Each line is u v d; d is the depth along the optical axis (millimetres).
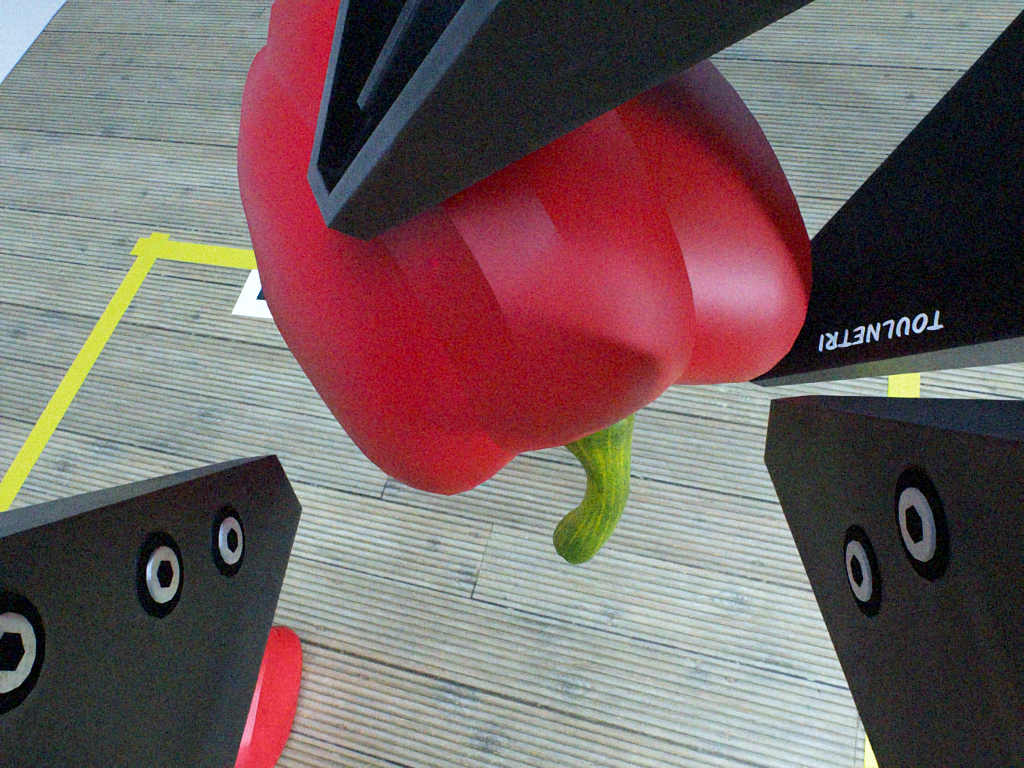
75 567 59
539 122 61
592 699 333
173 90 588
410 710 343
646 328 96
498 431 107
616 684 334
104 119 584
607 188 92
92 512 61
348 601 371
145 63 611
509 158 67
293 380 439
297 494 404
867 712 72
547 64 54
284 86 100
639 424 392
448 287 94
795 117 474
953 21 493
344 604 371
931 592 56
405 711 343
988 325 108
